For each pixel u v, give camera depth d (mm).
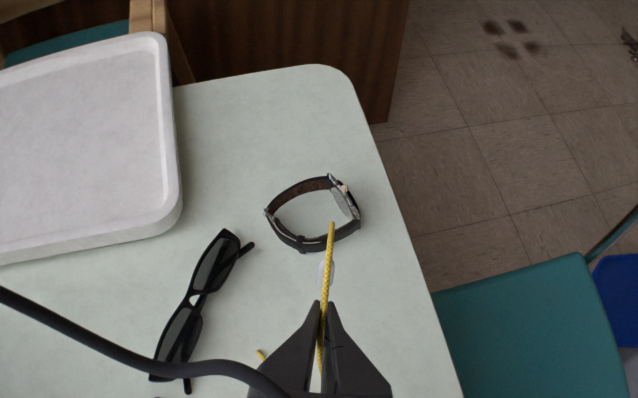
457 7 1801
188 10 1018
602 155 1459
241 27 1092
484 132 1484
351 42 1204
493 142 1465
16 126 490
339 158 497
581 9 1878
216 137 507
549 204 1358
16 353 382
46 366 379
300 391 187
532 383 639
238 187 477
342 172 489
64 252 422
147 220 420
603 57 1717
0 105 507
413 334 408
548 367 650
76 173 460
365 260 442
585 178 1409
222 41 1111
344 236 440
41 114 499
